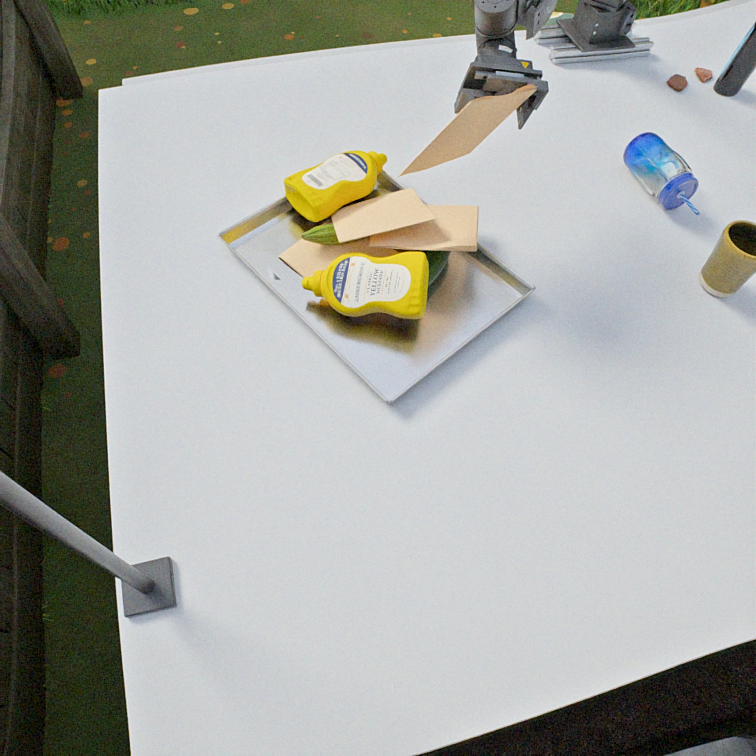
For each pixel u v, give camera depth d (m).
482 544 0.710
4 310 1.508
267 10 2.904
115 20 2.836
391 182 1.013
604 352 0.862
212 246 0.949
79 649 1.373
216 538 0.705
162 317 0.873
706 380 0.841
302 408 0.800
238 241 0.955
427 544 0.708
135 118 1.118
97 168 2.251
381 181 1.029
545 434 0.790
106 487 1.589
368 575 0.688
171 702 0.612
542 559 0.703
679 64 1.280
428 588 0.682
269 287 0.877
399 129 1.116
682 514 0.735
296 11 2.903
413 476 0.753
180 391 0.809
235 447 0.767
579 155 1.093
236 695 0.618
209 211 0.989
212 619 0.658
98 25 2.808
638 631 0.661
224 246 0.950
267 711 0.611
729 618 0.669
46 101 2.347
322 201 0.919
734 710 1.362
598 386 0.831
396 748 0.596
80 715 1.300
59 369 1.777
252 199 1.007
